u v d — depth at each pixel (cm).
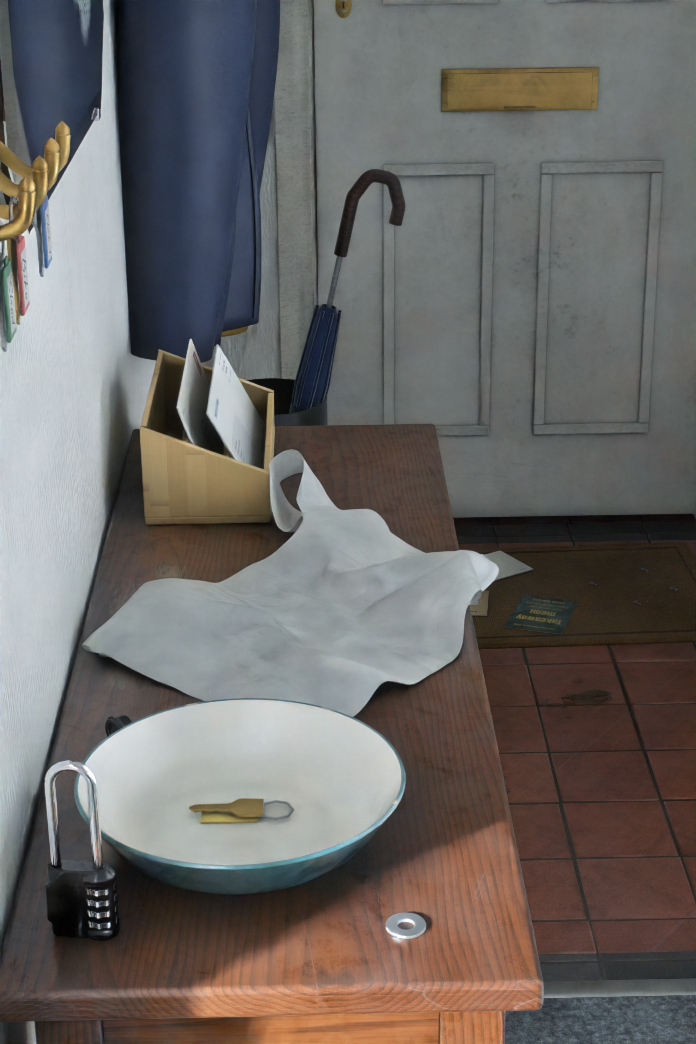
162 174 193.3
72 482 154.1
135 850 114.9
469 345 373.0
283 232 361.5
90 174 170.4
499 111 355.2
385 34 349.2
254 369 373.8
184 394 178.8
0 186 103.4
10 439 123.2
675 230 364.9
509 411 378.6
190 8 186.7
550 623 341.5
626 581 358.8
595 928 254.8
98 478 172.5
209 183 194.9
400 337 372.0
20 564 126.4
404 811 128.2
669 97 354.9
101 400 176.0
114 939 114.7
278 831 124.7
